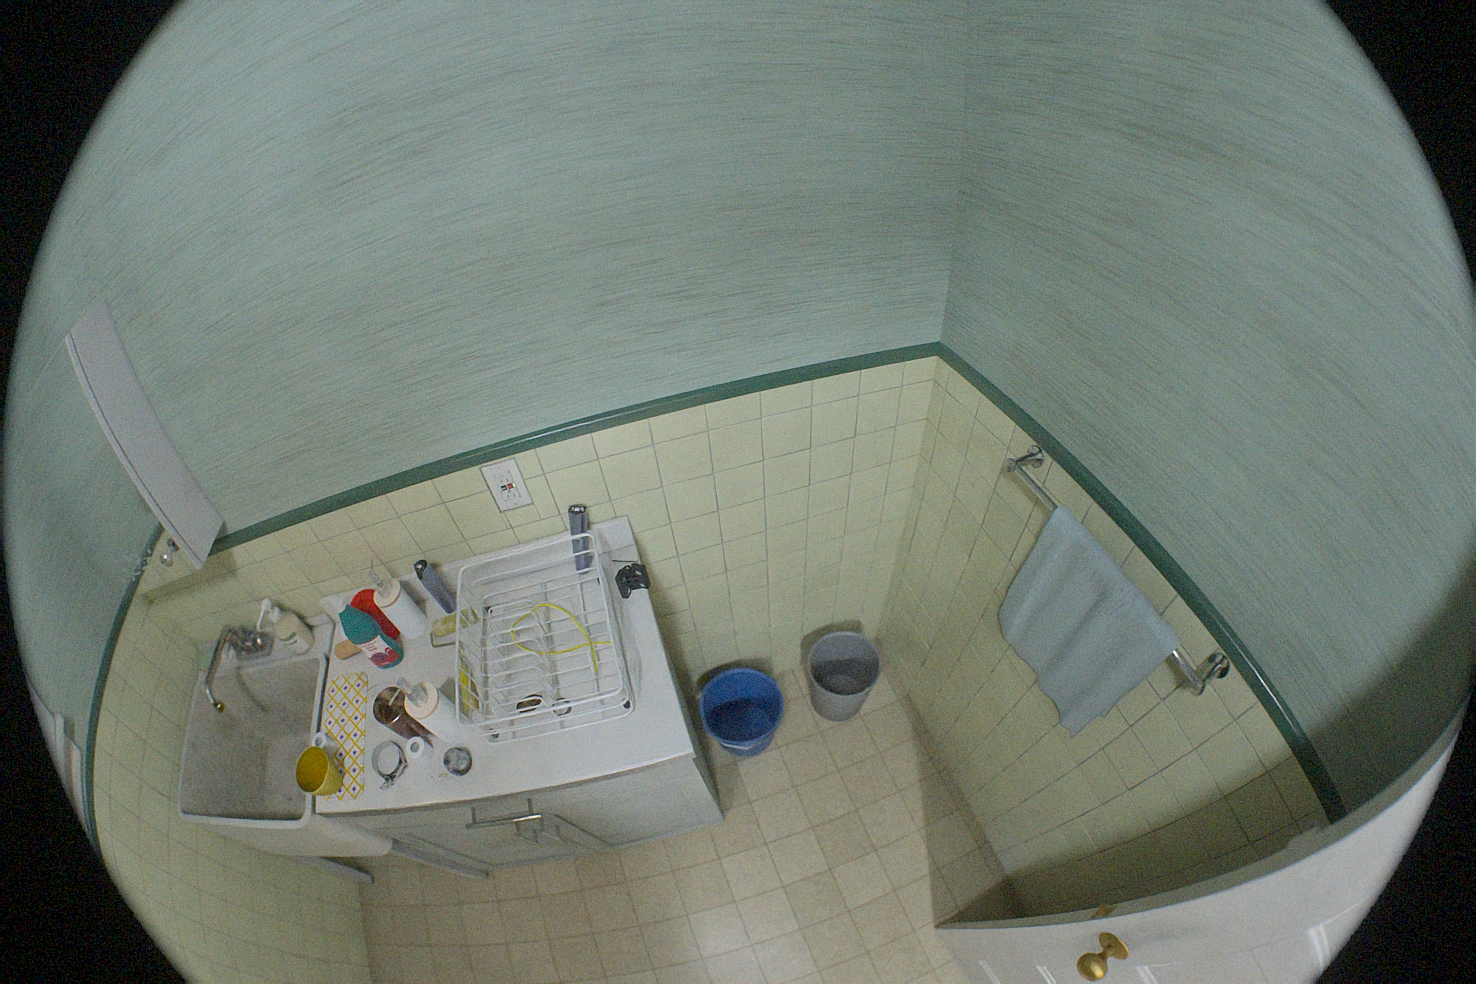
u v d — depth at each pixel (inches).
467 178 22.76
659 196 27.67
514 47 18.79
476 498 36.37
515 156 23.06
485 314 28.47
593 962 40.54
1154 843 23.98
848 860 50.25
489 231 25.31
